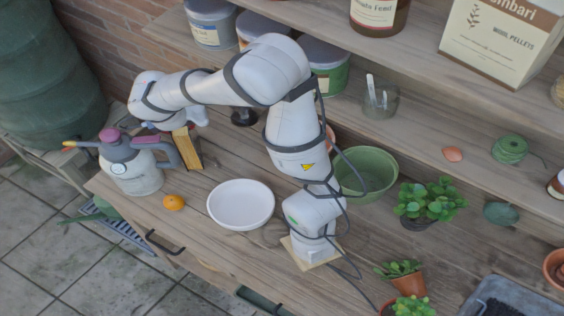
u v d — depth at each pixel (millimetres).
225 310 2209
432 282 1363
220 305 2218
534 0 709
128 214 1572
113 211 2274
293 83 818
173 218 1471
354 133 1477
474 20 796
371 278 1373
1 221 2435
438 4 941
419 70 887
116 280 2284
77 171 2263
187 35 1283
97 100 2118
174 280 2278
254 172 1536
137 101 1029
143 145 1326
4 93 1793
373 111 1159
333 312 1332
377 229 1439
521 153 1044
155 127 1249
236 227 1393
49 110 1937
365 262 1394
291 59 801
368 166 1495
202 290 2251
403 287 1305
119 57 2037
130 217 1602
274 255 1410
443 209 1325
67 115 2007
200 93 887
